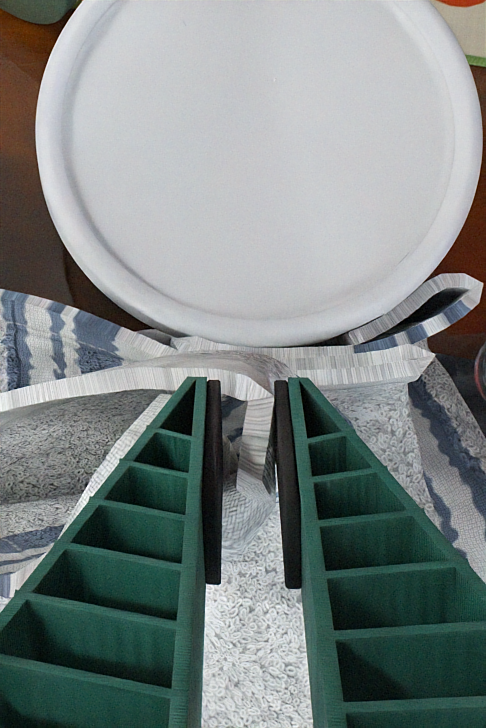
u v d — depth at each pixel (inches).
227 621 10.59
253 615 10.47
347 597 4.24
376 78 10.87
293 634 10.28
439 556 4.35
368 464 5.05
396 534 4.60
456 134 10.52
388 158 10.70
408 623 4.29
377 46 10.93
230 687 10.59
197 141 10.92
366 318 10.21
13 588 7.05
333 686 3.63
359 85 10.87
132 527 4.86
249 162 10.83
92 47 11.22
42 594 4.28
